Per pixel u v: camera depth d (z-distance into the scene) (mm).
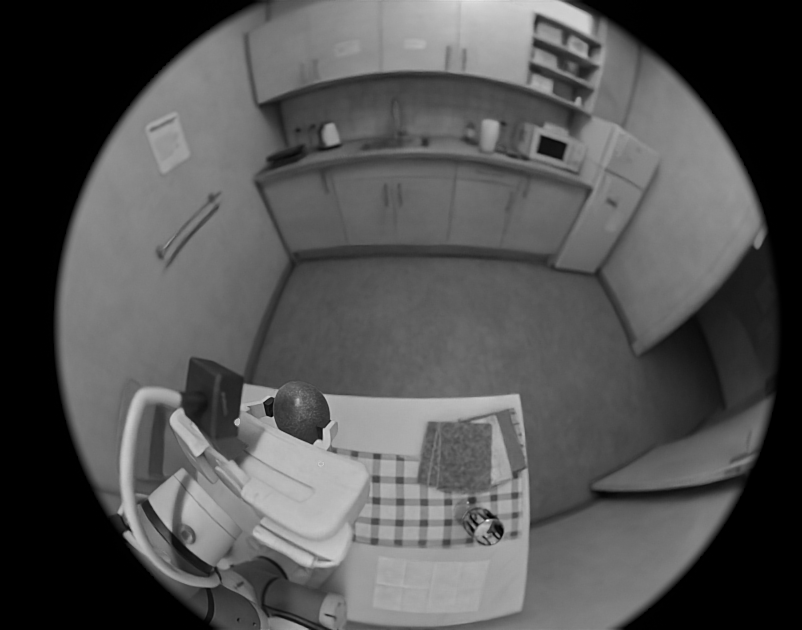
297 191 1194
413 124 1240
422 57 610
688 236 622
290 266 1731
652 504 357
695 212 488
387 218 1463
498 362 1312
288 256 1679
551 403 1156
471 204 1355
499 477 356
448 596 219
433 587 237
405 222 1497
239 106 562
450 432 415
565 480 888
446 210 1408
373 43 496
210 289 840
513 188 1213
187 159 429
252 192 1041
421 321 1468
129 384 286
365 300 1561
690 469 263
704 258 517
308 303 1548
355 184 1214
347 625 144
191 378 86
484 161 1043
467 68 661
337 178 1161
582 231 1371
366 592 222
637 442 922
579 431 1042
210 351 848
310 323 1452
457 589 230
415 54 590
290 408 173
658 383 1144
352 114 1123
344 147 1185
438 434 426
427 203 1362
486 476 350
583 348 1358
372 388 1221
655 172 724
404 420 456
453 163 1102
